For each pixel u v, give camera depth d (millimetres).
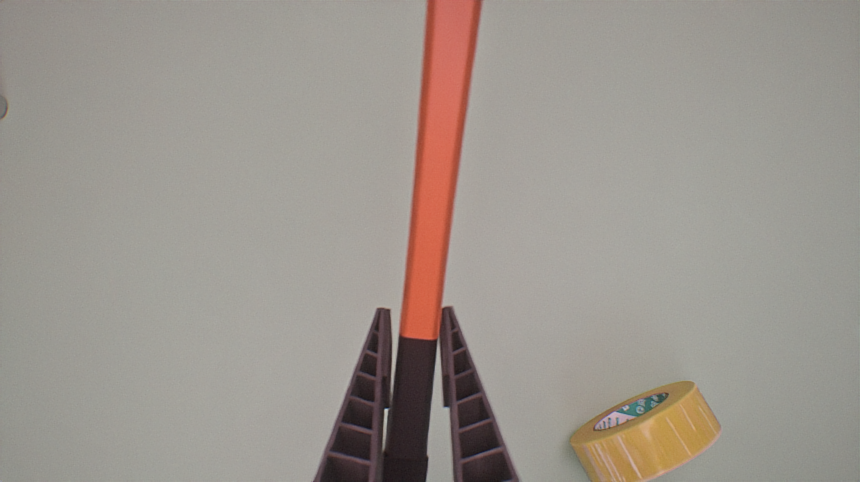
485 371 443
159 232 485
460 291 461
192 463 434
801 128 486
